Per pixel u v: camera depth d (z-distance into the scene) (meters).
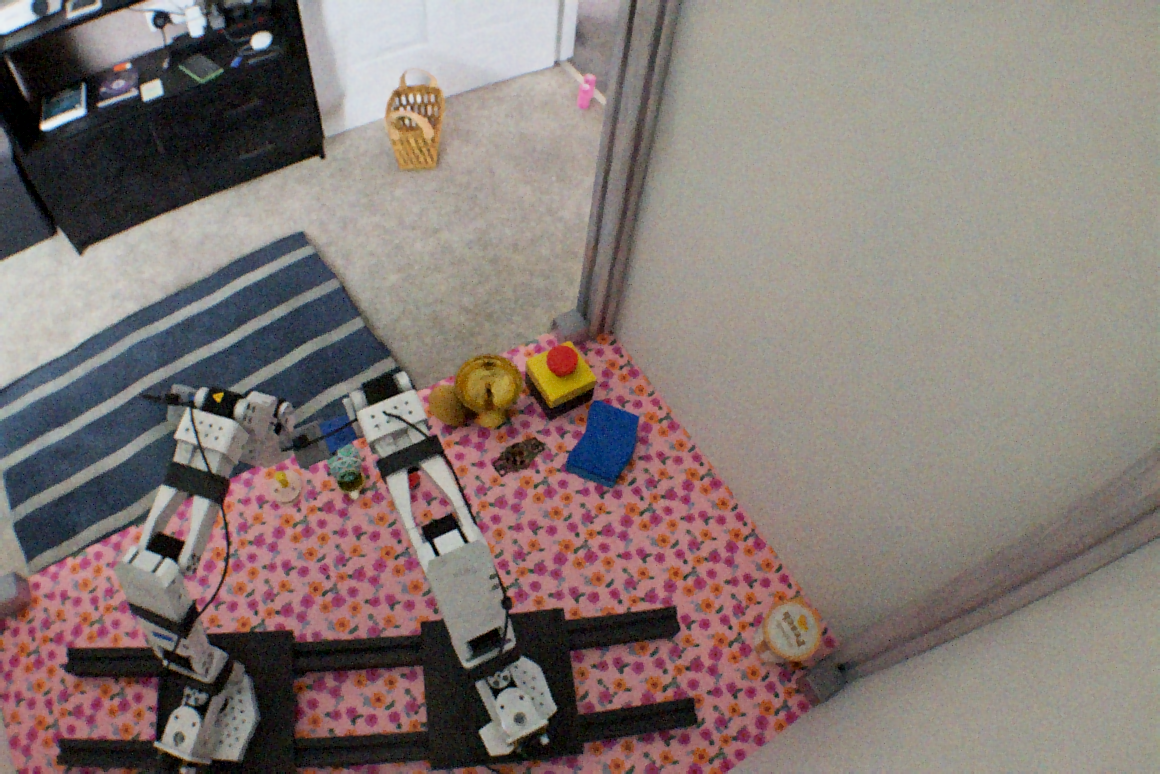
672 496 0.864
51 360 1.700
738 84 0.556
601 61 2.653
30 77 1.698
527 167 2.258
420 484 0.843
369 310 1.894
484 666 0.609
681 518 0.850
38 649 0.677
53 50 1.684
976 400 0.474
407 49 2.176
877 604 0.684
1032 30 0.320
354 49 2.058
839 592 0.740
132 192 1.859
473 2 2.163
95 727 0.643
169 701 0.641
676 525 0.844
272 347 1.795
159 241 1.976
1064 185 0.346
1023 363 0.423
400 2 2.013
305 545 0.788
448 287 1.959
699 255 0.722
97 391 1.673
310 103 2.000
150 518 0.511
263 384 1.733
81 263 1.909
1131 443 0.366
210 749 0.604
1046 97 0.332
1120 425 0.369
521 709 0.615
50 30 1.371
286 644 0.691
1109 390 0.369
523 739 0.653
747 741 0.713
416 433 0.561
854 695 0.627
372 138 2.287
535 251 2.059
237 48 1.863
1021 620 0.422
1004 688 0.324
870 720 0.483
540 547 0.815
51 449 1.569
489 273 1.998
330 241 2.019
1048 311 0.390
